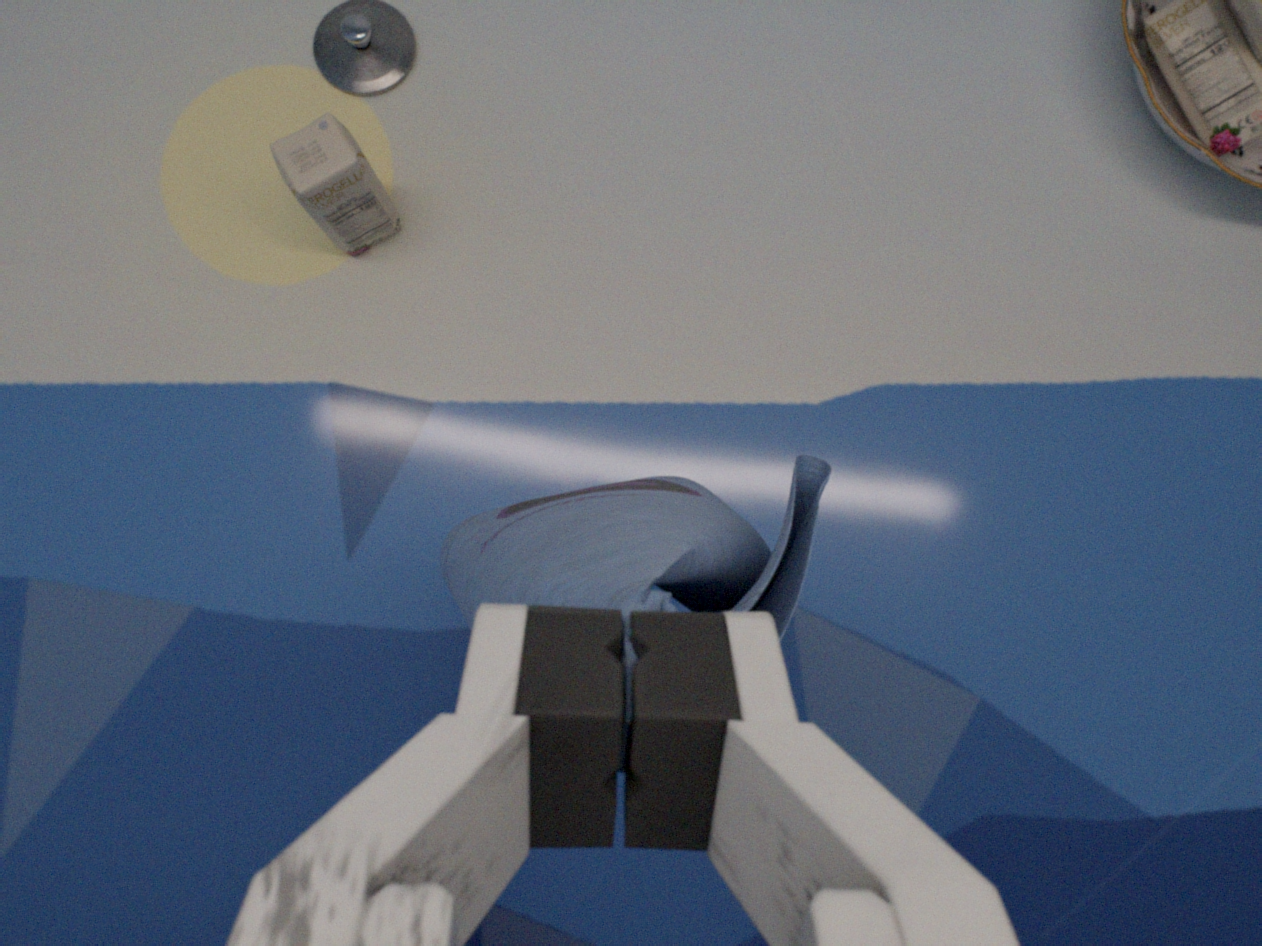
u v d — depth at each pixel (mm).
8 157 585
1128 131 618
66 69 593
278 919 58
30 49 594
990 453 589
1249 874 566
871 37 618
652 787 82
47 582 557
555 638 86
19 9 597
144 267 581
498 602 191
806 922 63
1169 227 611
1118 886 562
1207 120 576
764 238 599
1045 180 611
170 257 582
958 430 590
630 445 581
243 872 543
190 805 546
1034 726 571
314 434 573
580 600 124
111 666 553
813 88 612
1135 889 562
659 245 596
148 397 572
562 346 586
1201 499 591
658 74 609
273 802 548
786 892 75
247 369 576
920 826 68
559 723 78
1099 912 560
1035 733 570
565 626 87
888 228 603
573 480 577
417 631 563
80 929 536
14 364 571
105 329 576
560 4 612
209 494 567
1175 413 597
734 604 256
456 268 589
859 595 576
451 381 581
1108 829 566
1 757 545
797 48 615
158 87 594
